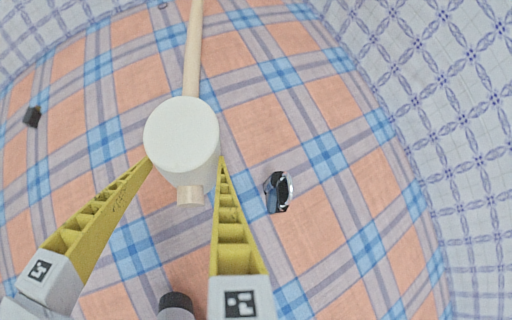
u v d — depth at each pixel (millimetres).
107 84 269
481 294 182
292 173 278
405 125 310
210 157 152
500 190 153
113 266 204
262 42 340
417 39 222
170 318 157
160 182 245
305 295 234
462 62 168
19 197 188
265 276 66
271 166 275
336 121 316
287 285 235
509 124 123
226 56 317
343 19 338
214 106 287
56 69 259
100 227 84
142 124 261
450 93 206
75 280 57
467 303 213
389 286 253
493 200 167
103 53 284
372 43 306
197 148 147
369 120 332
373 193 292
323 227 263
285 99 310
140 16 320
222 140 274
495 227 164
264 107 300
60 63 264
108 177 233
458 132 212
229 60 315
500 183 152
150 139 143
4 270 142
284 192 211
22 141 211
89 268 69
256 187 264
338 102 329
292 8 391
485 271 180
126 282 202
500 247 152
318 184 280
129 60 287
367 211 281
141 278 207
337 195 280
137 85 277
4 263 146
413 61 247
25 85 236
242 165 269
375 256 263
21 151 207
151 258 217
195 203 178
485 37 117
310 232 259
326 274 246
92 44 286
